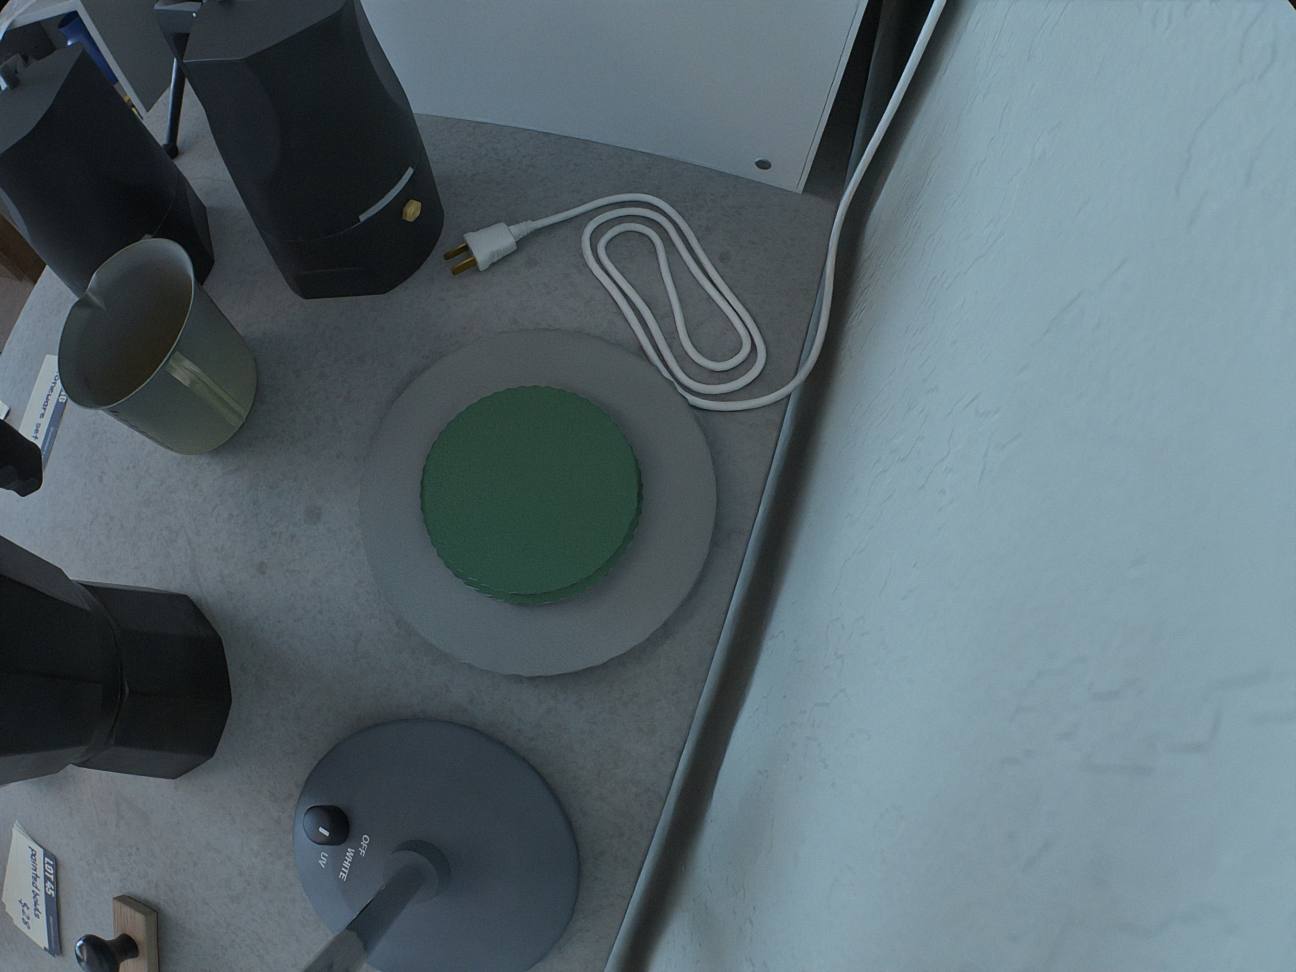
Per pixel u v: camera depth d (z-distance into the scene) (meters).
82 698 0.231
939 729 0.137
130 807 0.339
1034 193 0.161
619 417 0.400
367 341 0.422
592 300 0.434
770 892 0.203
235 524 0.389
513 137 0.466
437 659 0.377
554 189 0.454
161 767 0.320
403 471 0.387
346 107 0.286
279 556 0.386
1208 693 0.063
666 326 0.431
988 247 0.194
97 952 0.253
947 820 0.117
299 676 0.370
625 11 0.344
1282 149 0.058
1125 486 0.096
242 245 0.438
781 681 0.307
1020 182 0.174
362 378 0.415
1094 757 0.082
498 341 0.408
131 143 0.310
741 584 0.571
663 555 0.382
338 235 0.360
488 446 0.380
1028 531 0.127
